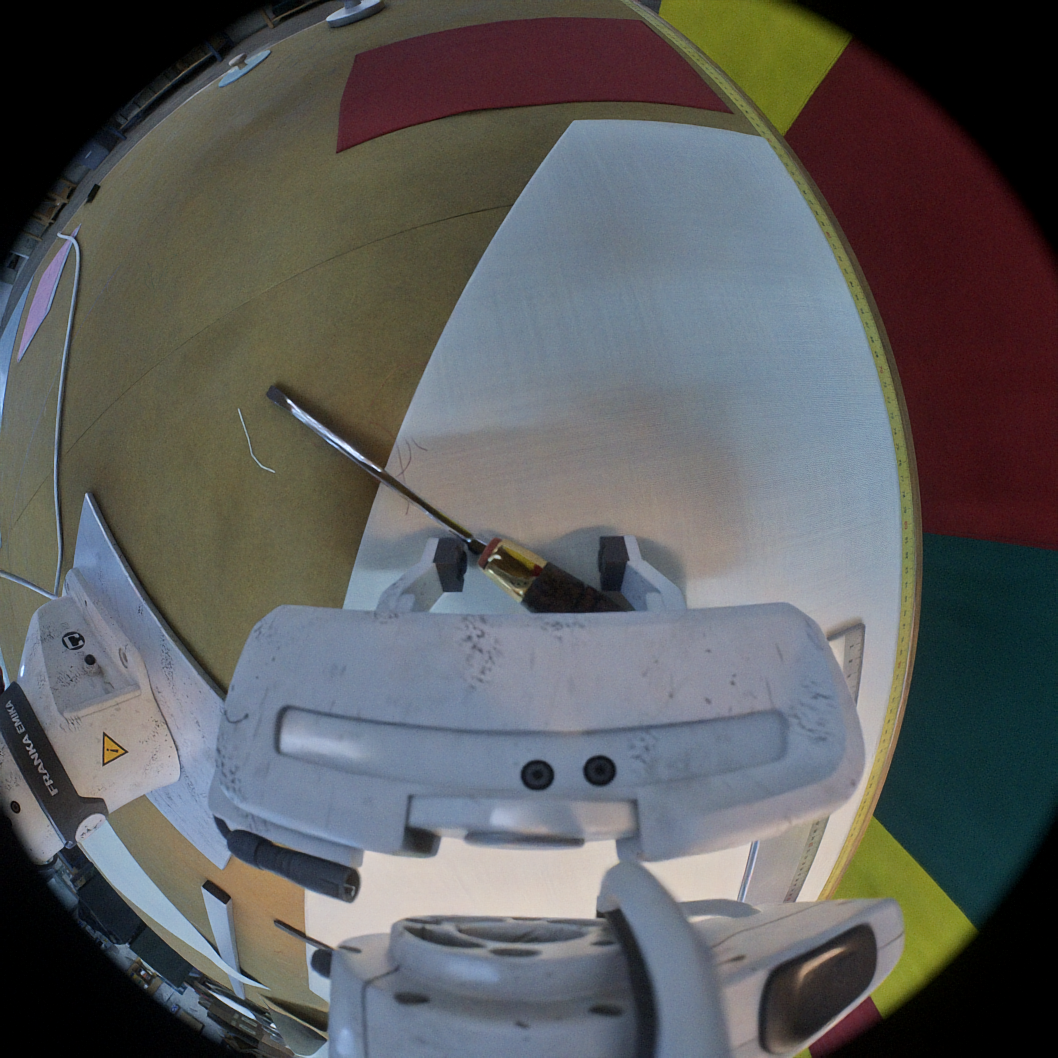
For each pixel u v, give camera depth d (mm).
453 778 78
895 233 507
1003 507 450
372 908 200
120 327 158
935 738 681
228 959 254
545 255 152
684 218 147
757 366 155
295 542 171
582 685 94
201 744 180
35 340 156
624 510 164
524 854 186
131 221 144
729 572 166
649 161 143
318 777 72
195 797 188
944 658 697
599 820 61
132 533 174
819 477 159
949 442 627
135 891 291
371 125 141
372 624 110
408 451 164
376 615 113
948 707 649
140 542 175
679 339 155
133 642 174
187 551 174
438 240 154
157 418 166
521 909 194
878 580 164
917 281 534
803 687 85
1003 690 421
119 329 158
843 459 158
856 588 165
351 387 162
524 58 129
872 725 174
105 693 138
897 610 165
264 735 79
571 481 163
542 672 97
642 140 141
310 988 259
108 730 126
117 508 173
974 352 438
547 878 188
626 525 164
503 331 157
